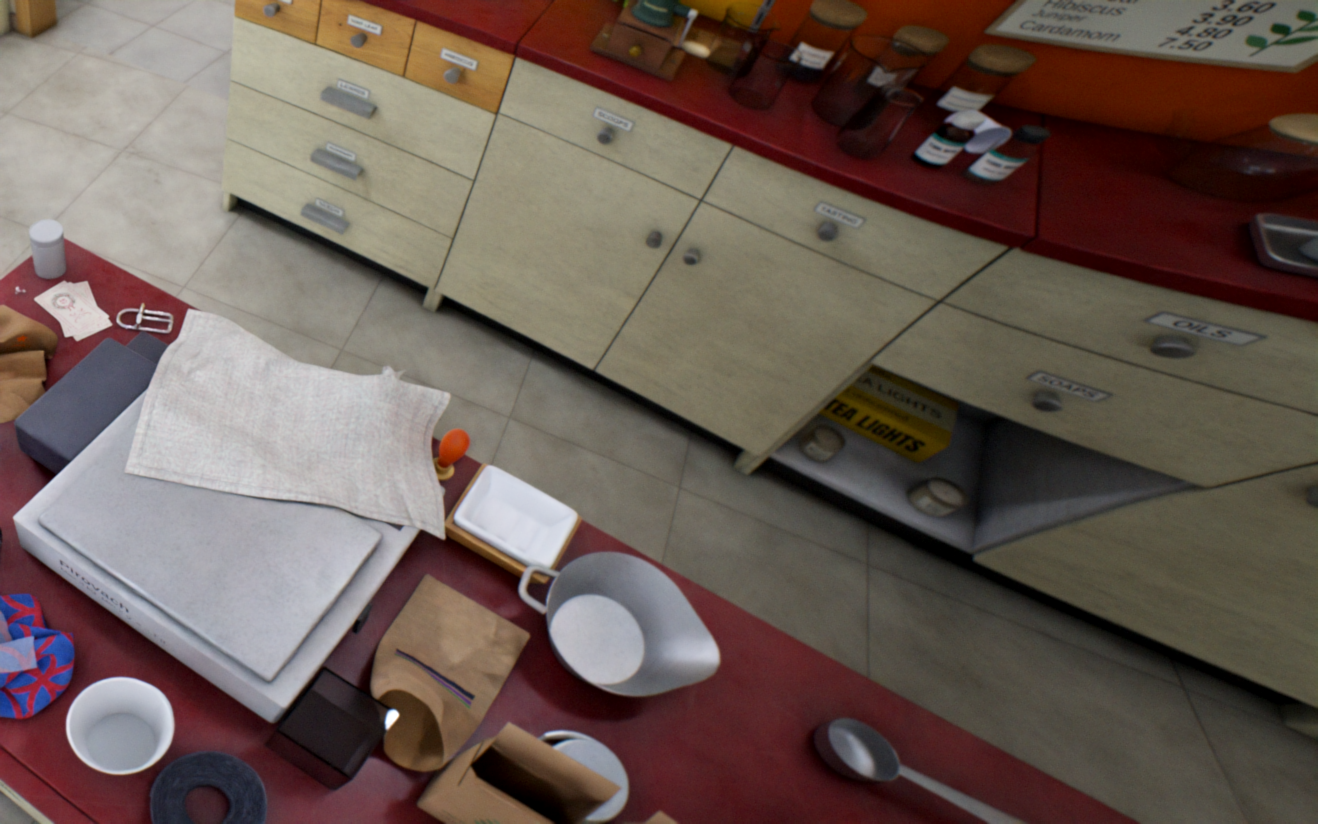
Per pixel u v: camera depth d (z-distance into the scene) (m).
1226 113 1.217
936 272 1.255
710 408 1.756
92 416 0.938
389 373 0.916
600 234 1.711
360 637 0.813
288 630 0.736
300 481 0.841
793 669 0.729
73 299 1.151
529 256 1.884
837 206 1.307
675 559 1.688
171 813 0.697
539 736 0.721
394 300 2.279
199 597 0.766
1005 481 1.547
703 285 1.597
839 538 1.668
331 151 2.106
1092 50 1.249
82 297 1.152
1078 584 1.419
